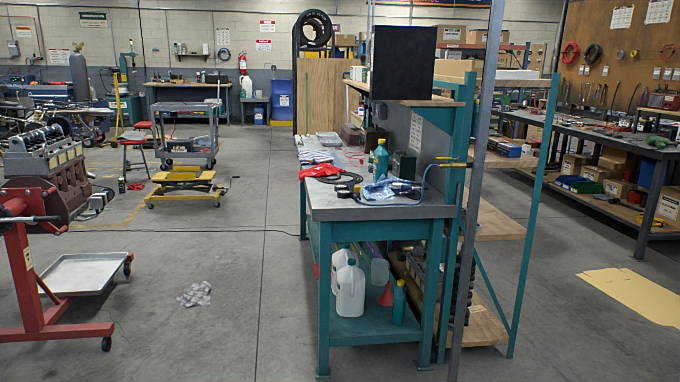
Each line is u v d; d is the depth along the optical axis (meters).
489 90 1.643
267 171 5.862
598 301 2.840
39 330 2.169
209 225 3.967
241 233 3.803
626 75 4.573
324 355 2.085
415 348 2.341
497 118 10.730
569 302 2.821
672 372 2.199
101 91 9.646
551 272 3.217
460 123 1.797
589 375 2.166
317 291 2.889
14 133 4.519
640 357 2.307
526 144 5.611
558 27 10.551
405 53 1.752
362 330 2.125
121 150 6.937
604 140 3.706
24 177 2.131
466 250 1.838
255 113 9.679
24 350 2.261
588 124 4.342
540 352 2.330
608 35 4.810
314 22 7.481
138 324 2.497
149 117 9.343
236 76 9.922
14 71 9.305
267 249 3.500
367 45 3.438
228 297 2.795
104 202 2.597
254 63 9.889
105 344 2.231
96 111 4.961
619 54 4.661
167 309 2.650
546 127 1.915
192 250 3.454
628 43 4.539
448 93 7.598
